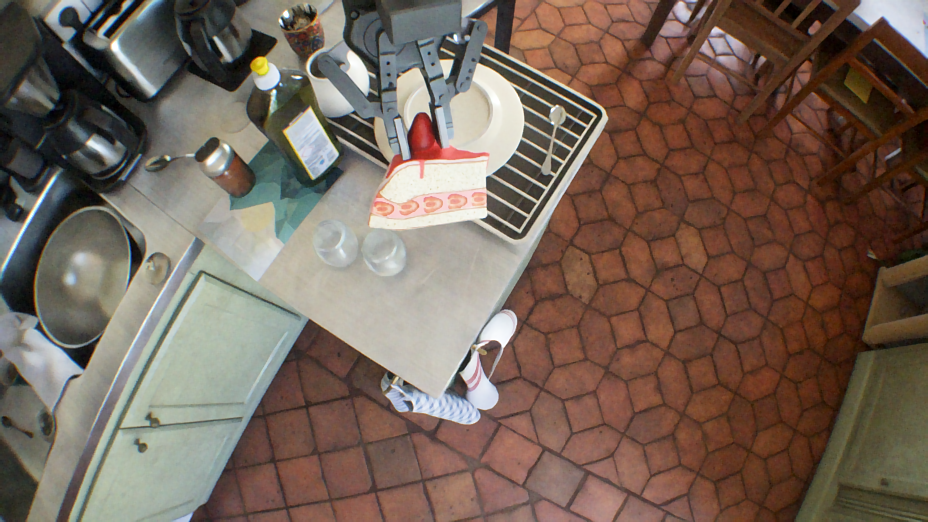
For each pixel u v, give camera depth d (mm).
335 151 712
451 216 412
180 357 856
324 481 1431
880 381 1507
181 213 710
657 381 1626
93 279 812
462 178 392
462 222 761
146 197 719
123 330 654
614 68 1894
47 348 619
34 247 706
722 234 1777
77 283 780
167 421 886
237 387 1189
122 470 774
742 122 1880
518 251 761
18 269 680
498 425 1538
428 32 237
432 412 985
